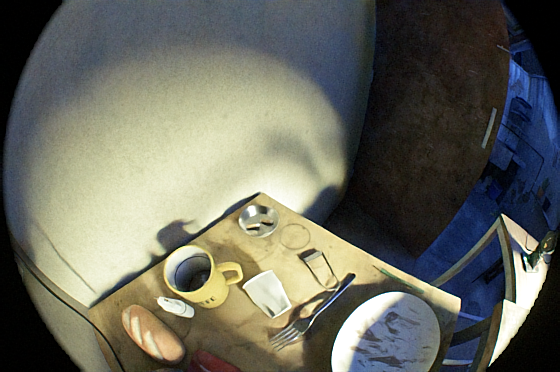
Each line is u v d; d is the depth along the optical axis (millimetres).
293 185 642
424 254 941
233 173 389
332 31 438
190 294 163
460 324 372
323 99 567
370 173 1207
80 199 132
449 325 126
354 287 252
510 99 681
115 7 63
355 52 624
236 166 388
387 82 844
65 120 84
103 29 72
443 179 686
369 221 1268
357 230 1203
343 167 1096
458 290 598
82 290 117
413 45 580
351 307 221
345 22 469
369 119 1081
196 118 266
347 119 828
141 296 199
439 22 358
